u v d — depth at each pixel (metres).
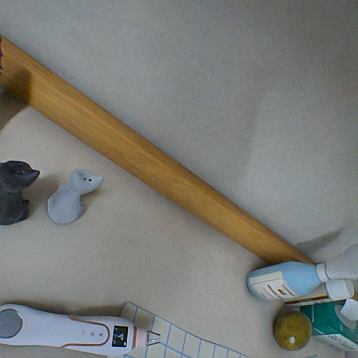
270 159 0.392
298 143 0.358
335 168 0.374
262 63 0.290
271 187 0.435
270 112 0.334
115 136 0.392
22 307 0.242
